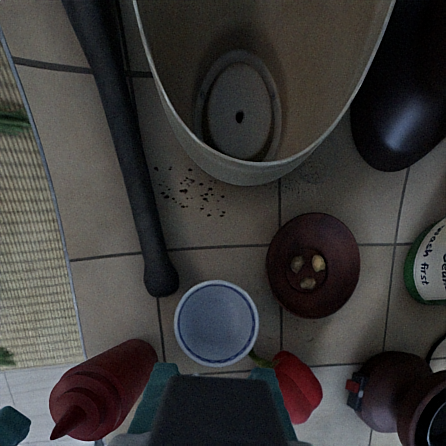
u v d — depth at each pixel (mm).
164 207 272
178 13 201
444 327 339
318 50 210
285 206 279
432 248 267
